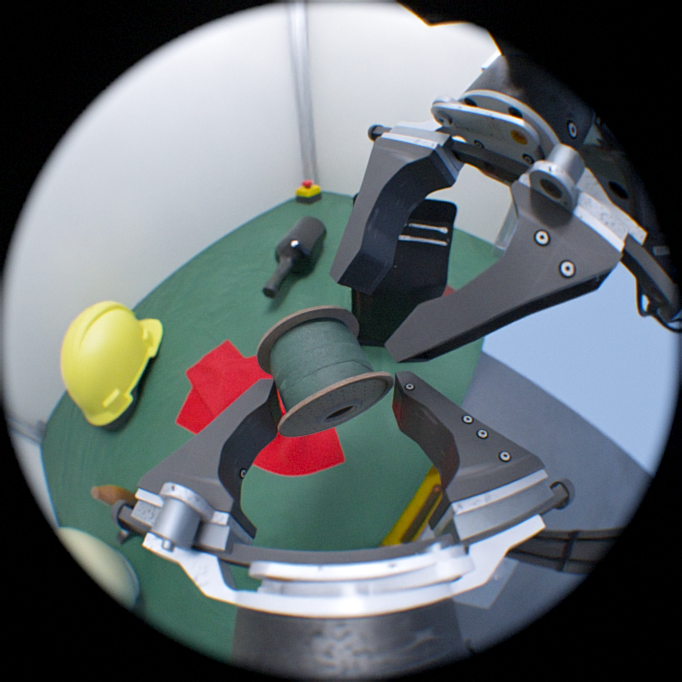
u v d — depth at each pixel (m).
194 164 0.426
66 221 0.208
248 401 0.103
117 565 0.108
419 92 0.353
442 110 0.055
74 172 0.162
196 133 0.366
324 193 0.806
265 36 0.231
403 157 0.081
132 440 0.283
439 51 0.213
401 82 0.349
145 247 0.443
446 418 0.086
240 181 0.580
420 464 0.272
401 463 0.275
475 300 0.061
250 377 0.349
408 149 0.079
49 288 0.228
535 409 0.942
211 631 0.101
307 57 0.358
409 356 0.077
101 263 0.347
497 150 0.060
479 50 0.155
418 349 0.074
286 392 0.106
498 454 0.064
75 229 0.241
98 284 0.361
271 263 0.533
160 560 0.167
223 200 0.574
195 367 0.362
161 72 0.154
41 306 0.217
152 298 0.500
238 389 0.330
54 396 0.290
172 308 0.467
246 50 0.247
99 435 0.277
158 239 0.466
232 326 0.422
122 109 0.159
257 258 0.551
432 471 0.669
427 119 0.413
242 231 0.654
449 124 0.060
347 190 0.766
